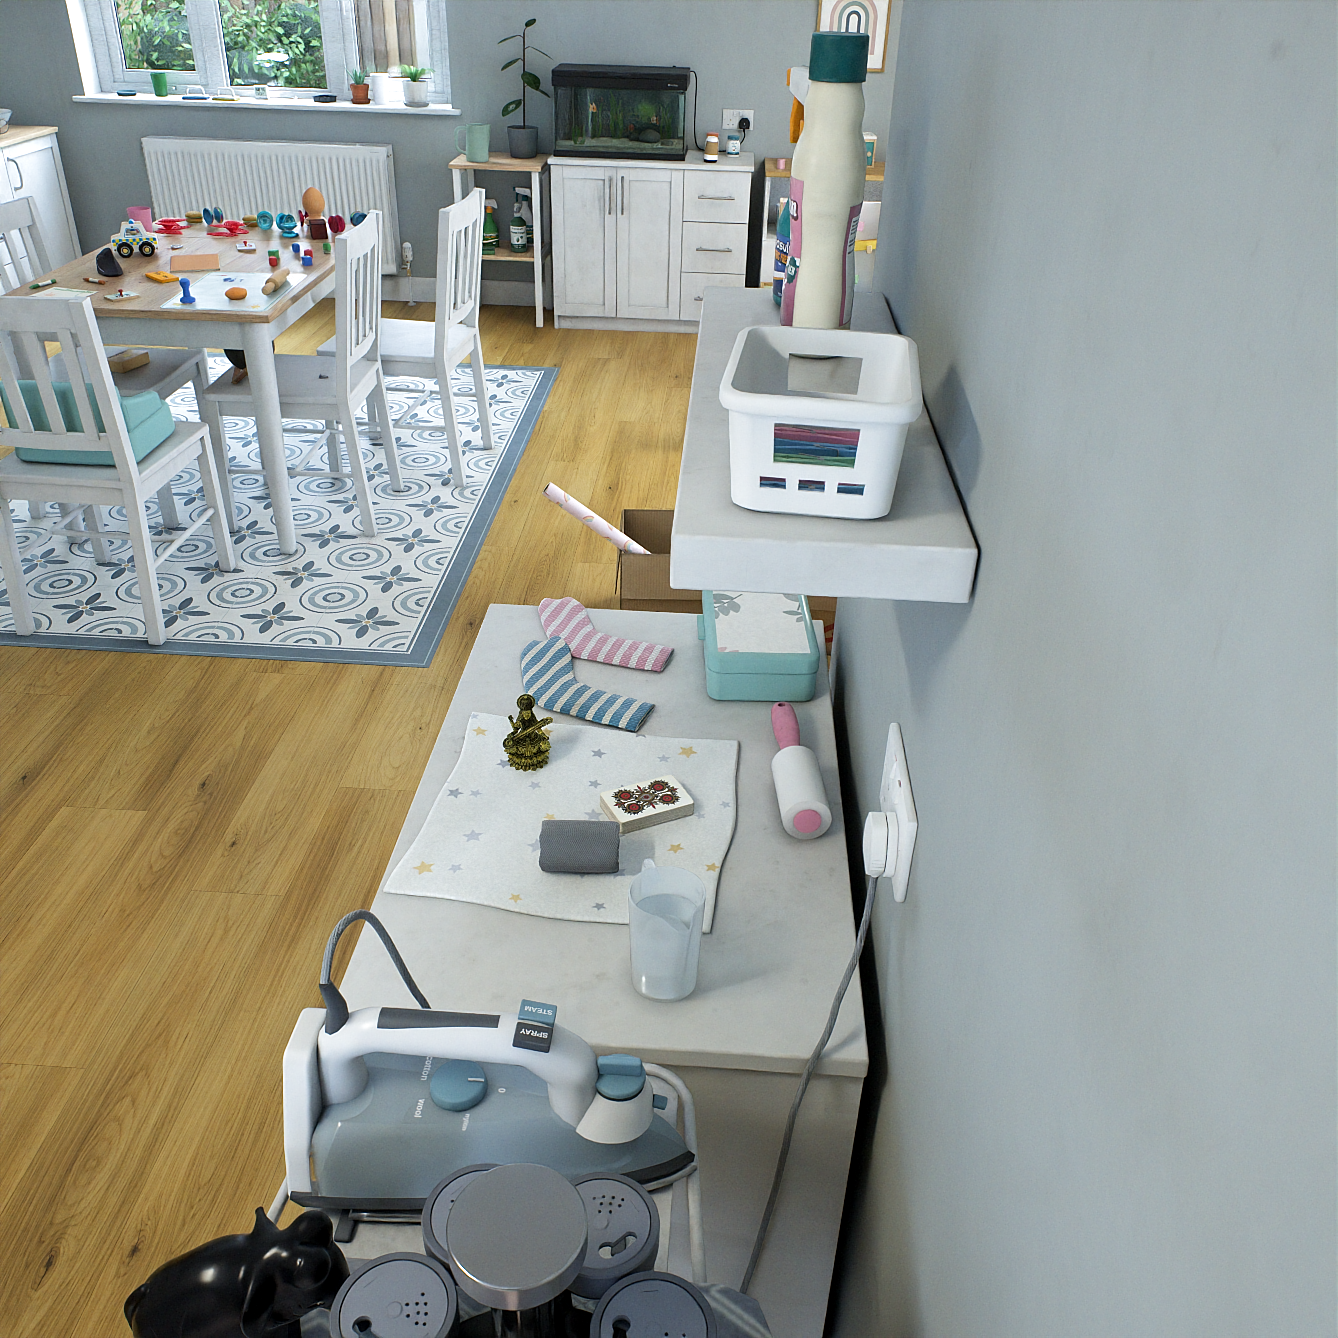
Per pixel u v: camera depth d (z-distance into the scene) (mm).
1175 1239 421
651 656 1577
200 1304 702
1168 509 463
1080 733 559
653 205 5630
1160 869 452
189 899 2428
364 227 3561
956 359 912
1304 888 343
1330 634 336
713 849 1258
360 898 2442
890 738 1084
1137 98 525
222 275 3686
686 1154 910
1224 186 426
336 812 2677
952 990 808
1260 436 387
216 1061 2085
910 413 764
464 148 5945
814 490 821
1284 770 359
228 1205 1852
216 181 5968
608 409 4976
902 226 1246
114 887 2452
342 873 2505
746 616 1561
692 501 837
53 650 3236
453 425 4130
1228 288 418
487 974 1106
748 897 1203
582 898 1191
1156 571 472
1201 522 431
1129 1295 461
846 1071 1039
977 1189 710
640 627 1665
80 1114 1986
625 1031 1053
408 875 1212
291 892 2453
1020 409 705
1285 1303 342
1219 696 408
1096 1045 514
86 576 3600
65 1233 1806
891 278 1312
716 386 1051
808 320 1103
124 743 2880
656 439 4695
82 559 3695
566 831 1202
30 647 3247
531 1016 853
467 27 5670
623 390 5187
